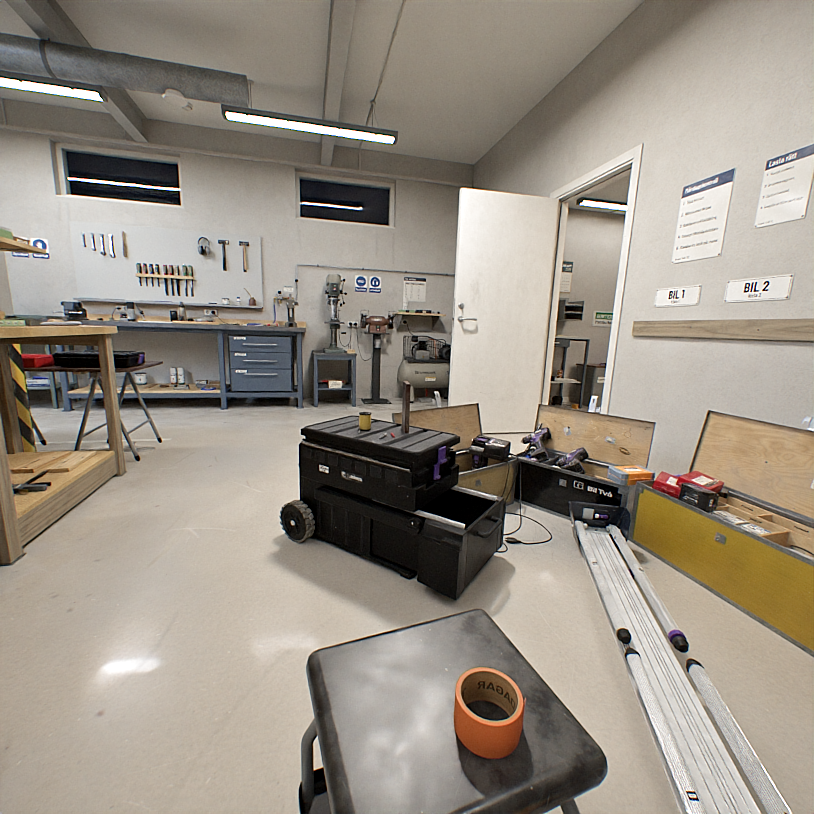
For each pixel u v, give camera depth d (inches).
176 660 44.26
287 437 133.40
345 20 97.76
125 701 39.30
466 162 200.84
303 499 70.04
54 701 39.05
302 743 28.04
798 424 70.15
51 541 66.82
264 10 107.99
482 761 19.99
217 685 41.38
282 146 181.80
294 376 202.58
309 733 27.62
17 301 169.85
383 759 19.93
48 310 173.02
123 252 172.71
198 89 115.33
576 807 21.37
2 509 58.56
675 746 32.80
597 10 104.14
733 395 80.80
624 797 32.60
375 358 198.05
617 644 48.47
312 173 190.32
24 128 158.82
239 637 47.80
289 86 142.02
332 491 65.16
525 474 86.47
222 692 40.62
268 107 156.27
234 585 57.24
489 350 140.40
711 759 32.99
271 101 151.98
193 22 113.22
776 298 73.05
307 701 39.97
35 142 161.19
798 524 58.55
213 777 33.01
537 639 49.12
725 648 48.73
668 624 46.88
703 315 86.68
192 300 184.19
